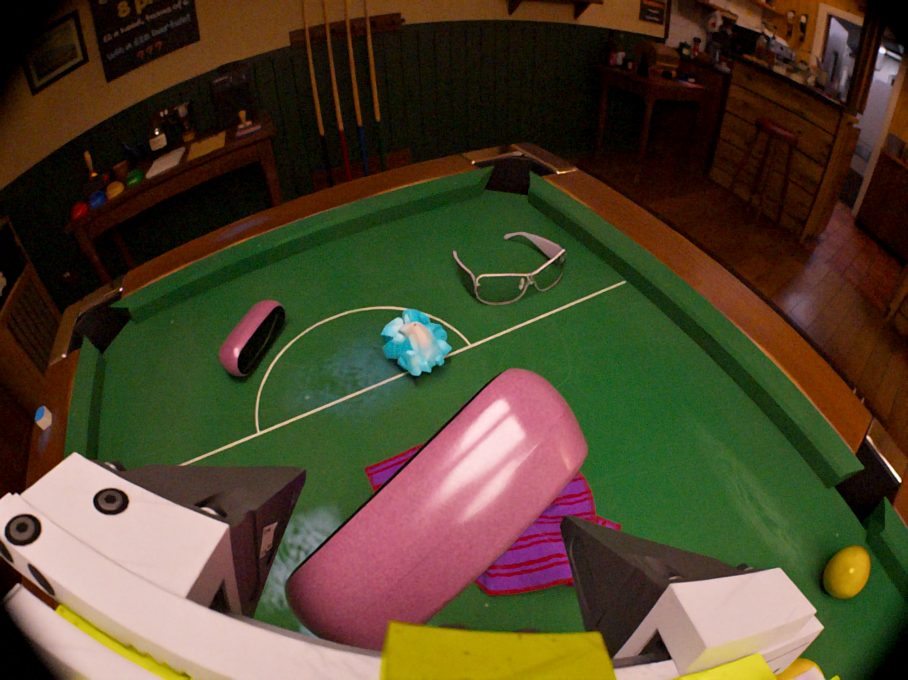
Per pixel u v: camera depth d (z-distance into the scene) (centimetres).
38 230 121.3
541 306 56.2
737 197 256.4
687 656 5.5
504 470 11.1
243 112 137.3
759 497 35.4
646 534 34.6
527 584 30.8
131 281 58.2
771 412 41.5
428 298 57.6
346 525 10.9
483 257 63.8
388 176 76.3
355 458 41.3
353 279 60.9
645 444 41.5
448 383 47.8
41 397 39.8
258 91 156.0
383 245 66.7
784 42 217.2
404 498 10.9
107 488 5.3
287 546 34.3
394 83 188.3
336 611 9.8
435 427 43.8
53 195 118.3
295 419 44.4
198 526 5.7
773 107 190.2
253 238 63.6
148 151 142.1
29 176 101.9
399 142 214.7
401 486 11.1
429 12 166.0
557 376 48.1
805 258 205.6
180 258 61.5
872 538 26.7
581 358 49.9
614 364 49.1
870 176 233.7
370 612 9.9
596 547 10.7
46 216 121.1
